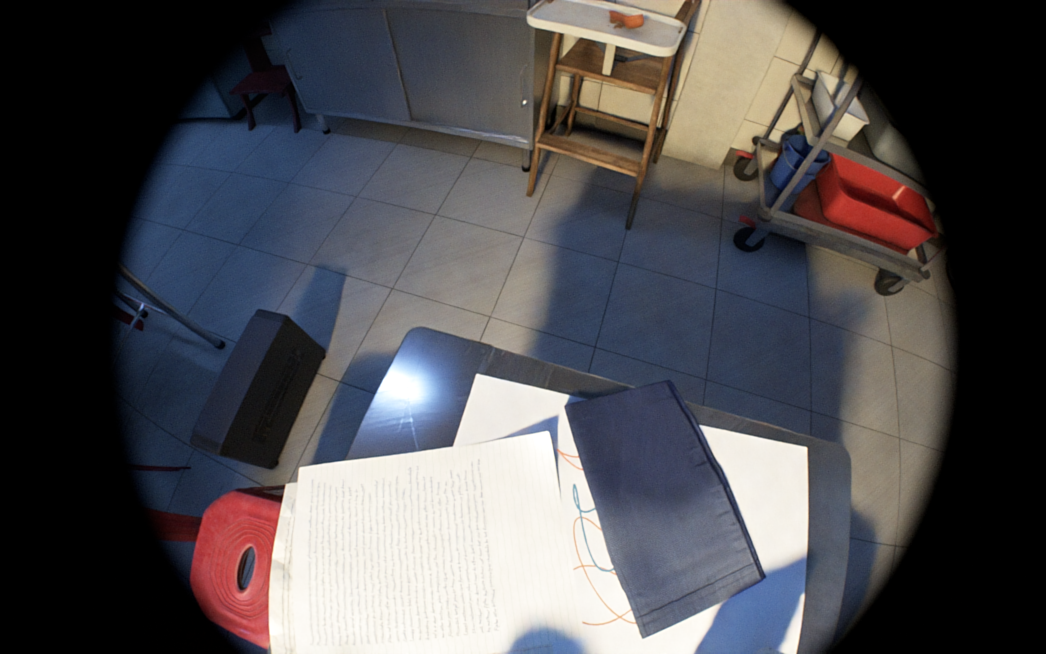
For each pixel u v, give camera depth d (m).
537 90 1.355
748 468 0.414
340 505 0.387
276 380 1.045
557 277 1.436
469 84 1.383
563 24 0.875
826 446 0.426
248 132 1.848
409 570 0.362
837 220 1.305
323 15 1.210
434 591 0.355
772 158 1.478
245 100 1.739
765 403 1.231
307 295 1.380
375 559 0.366
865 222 1.260
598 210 1.594
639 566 0.364
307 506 0.387
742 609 0.350
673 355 1.303
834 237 1.309
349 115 1.642
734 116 1.489
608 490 0.392
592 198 1.625
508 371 0.461
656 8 1.266
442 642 0.334
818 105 1.115
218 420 0.895
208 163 1.742
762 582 0.361
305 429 1.160
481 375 0.457
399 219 1.551
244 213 1.570
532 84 1.291
